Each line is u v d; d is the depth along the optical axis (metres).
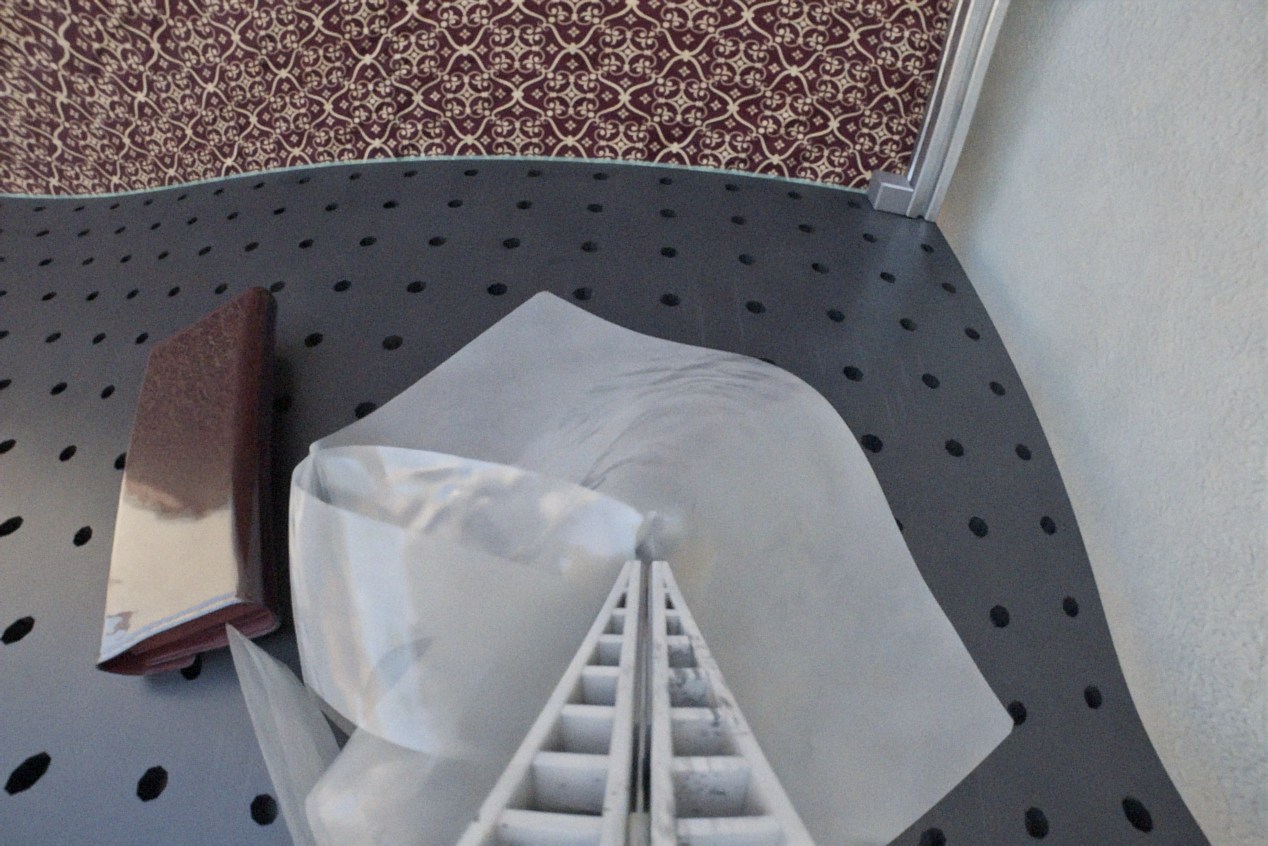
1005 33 0.388
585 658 0.103
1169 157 0.256
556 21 0.381
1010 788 0.187
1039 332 0.408
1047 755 0.195
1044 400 0.403
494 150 0.468
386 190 0.438
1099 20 0.293
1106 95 0.295
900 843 0.176
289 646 0.214
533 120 0.447
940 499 0.284
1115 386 0.317
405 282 0.363
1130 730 0.200
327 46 0.378
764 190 0.467
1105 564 0.314
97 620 0.202
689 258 0.395
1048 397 0.397
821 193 0.474
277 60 0.380
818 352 0.346
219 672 0.199
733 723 0.082
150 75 0.372
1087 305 0.345
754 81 0.415
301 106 0.419
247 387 0.244
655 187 0.455
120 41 0.351
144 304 0.345
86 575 0.214
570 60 0.407
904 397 0.328
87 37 0.349
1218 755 0.223
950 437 0.311
